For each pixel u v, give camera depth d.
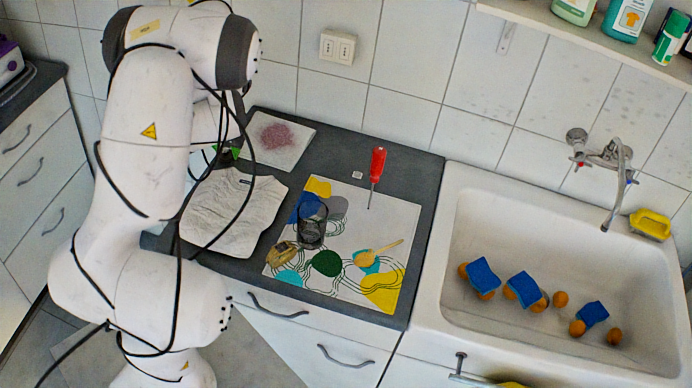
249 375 0.859
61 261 0.533
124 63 0.486
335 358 1.265
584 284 1.402
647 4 0.748
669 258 1.197
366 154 1.334
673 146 1.082
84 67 1.514
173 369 0.658
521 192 1.303
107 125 0.492
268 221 1.114
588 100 1.093
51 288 0.535
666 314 1.109
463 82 1.180
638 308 1.276
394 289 1.046
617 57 0.785
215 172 1.202
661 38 0.762
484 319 1.222
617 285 1.364
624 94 1.042
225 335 0.908
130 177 0.494
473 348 0.987
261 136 1.329
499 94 1.171
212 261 1.048
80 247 0.520
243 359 0.879
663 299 1.149
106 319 0.530
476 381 1.019
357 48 1.201
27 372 1.602
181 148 0.525
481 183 1.308
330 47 1.183
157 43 0.517
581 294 1.406
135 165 0.492
